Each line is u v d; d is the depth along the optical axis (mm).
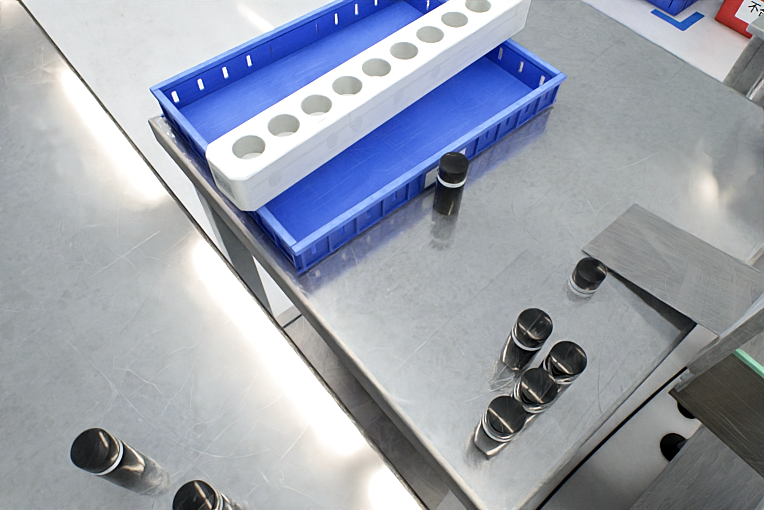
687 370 1353
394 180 558
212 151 509
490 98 684
